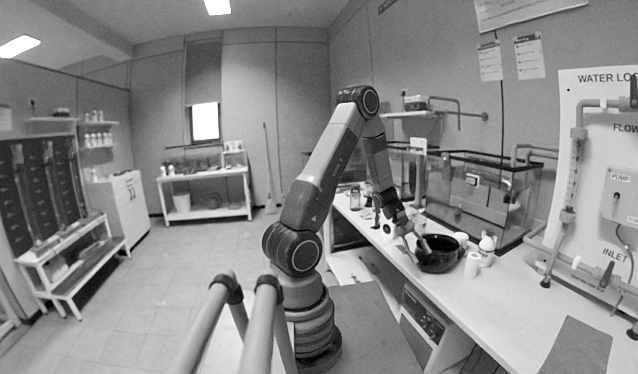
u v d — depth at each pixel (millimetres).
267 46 3121
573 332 250
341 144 470
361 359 473
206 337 111
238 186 3411
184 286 1570
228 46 2953
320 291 452
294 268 405
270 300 158
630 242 218
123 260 1763
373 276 1547
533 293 427
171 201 3132
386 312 649
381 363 452
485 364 661
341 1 2403
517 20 648
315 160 472
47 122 1035
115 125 2275
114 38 1890
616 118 249
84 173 1621
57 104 1139
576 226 377
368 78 2259
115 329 912
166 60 2699
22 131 756
